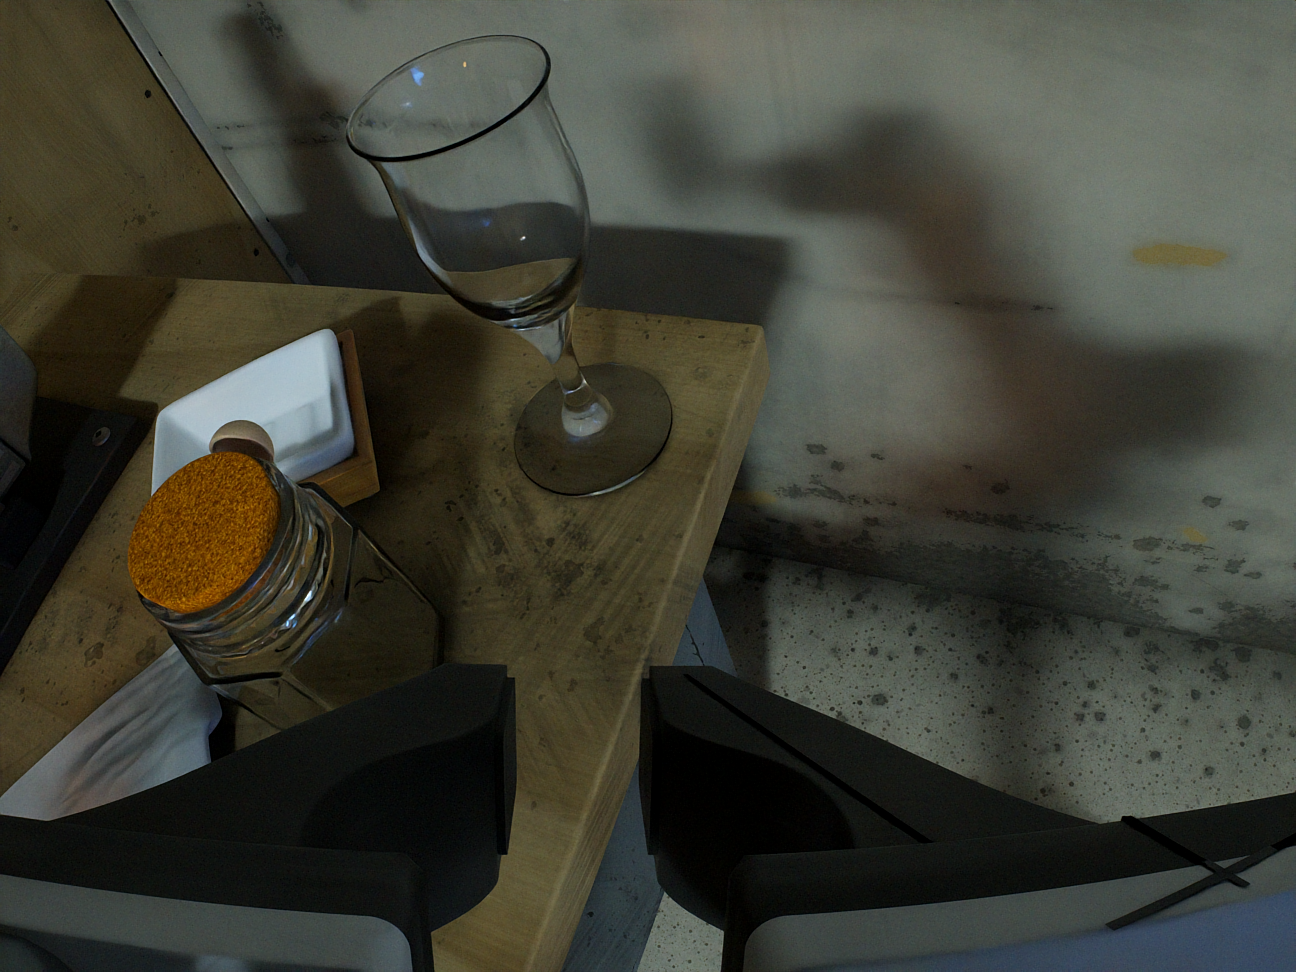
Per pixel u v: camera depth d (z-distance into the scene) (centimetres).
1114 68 52.8
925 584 124.2
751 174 73.3
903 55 58.5
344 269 106.3
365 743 8.2
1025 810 6.9
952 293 76.5
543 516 40.4
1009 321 76.7
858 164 68.4
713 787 8.7
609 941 85.3
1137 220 62.3
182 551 27.4
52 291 64.7
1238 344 67.8
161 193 86.7
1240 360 69.2
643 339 45.1
